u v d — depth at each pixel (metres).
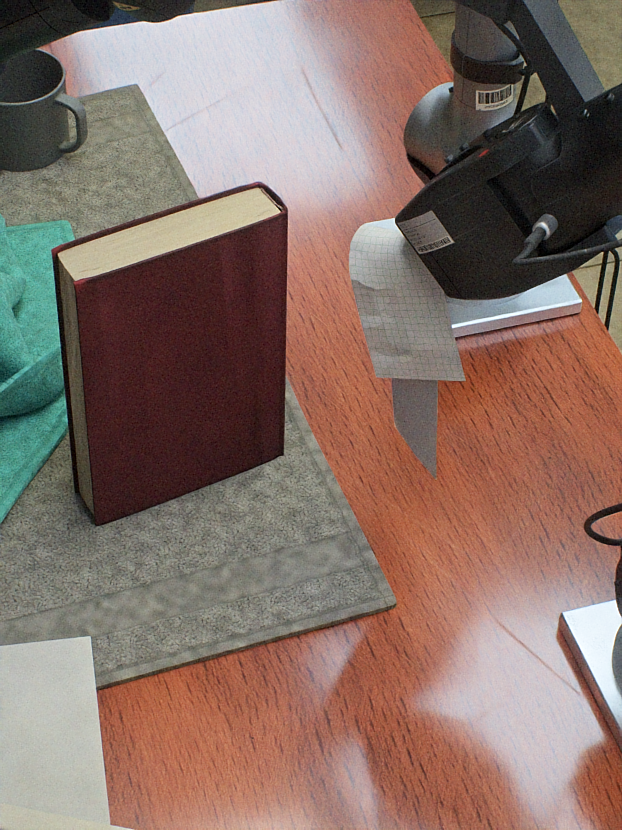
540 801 1.213
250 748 1.236
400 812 1.205
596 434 1.434
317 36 1.774
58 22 1.141
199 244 1.225
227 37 1.770
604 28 3.175
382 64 1.746
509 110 1.419
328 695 1.266
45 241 1.557
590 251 1.067
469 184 1.117
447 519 1.373
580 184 1.082
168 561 1.335
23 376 1.390
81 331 1.225
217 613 1.305
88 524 1.357
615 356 1.492
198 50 1.755
